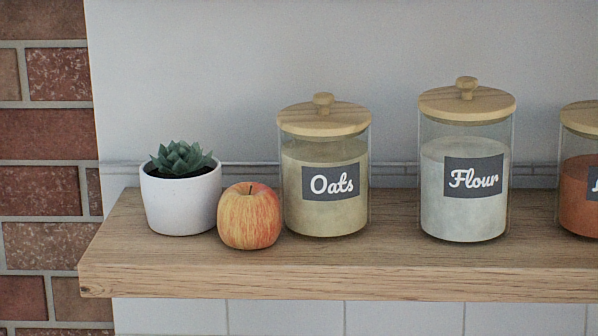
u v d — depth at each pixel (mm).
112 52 1274
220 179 1182
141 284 1117
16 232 1369
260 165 1297
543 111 1257
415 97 1263
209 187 1161
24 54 1290
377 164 1285
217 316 1375
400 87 1260
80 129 1312
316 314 1363
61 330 1415
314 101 1138
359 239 1152
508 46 1233
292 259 1111
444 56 1243
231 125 1294
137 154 1317
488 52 1237
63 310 1402
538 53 1233
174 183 1143
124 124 1304
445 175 1105
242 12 1244
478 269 1081
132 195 1289
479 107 1090
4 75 1295
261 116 1287
